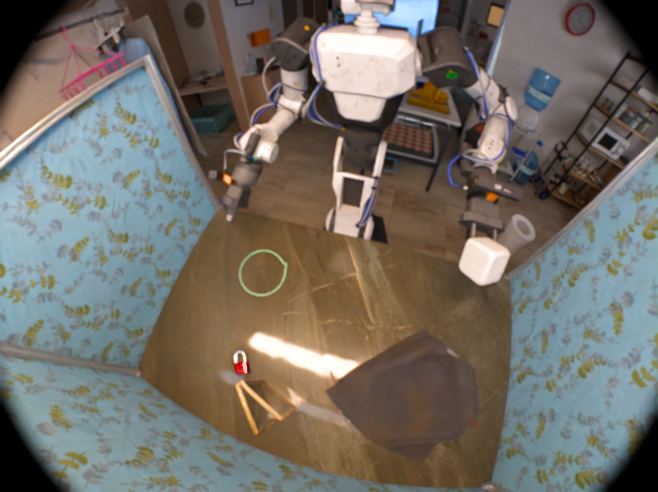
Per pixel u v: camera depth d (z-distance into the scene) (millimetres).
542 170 2011
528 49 1089
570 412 266
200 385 563
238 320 684
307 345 647
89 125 293
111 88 306
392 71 419
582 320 334
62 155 254
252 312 700
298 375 599
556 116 1428
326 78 483
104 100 304
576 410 254
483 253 398
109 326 455
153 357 593
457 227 1745
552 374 372
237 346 639
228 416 519
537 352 464
